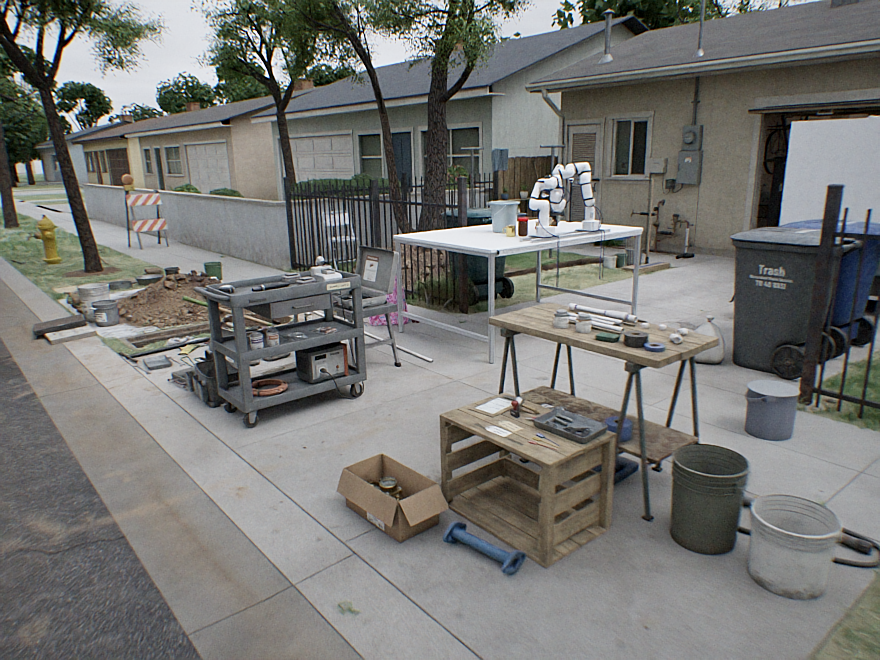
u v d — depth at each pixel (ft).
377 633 7.372
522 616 7.554
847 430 12.279
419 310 22.446
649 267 28.615
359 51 28.313
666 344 9.425
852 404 13.437
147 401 14.590
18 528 9.694
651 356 8.895
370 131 56.621
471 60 25.292
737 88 30.038
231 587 8.273
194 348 18.326
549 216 18.046
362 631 7.416
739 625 7.336
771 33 30.810
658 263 29.409
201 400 14.532
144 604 7.975
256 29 45.448
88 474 11.319
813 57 25.861
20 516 10.022
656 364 8.750
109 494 10.628
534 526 9.252
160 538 9.368
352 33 29.632
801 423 12.634
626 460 11.042
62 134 29.309
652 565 8.427
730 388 14.549
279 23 46.751
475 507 9.781
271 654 7.141
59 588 8.309
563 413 9.359
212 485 10.809
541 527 8.322
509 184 39.081
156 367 16.710
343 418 13.362
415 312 22.175
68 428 13.296
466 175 40.665
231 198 34.535
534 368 16.187
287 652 7.168
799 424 12.590
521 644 7.125
